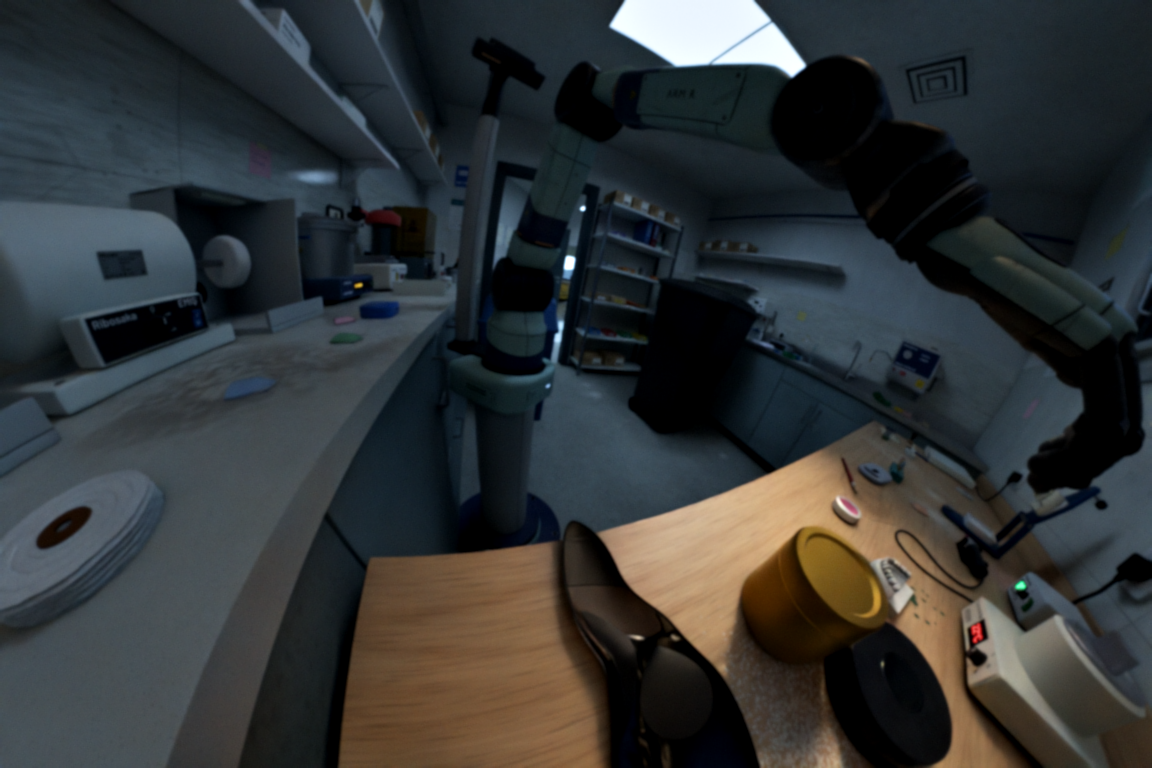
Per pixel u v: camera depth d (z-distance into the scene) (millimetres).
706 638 135
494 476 678
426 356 456
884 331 1161
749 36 457
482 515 874
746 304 1466
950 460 540
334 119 336
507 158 1730
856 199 79
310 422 126
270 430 106
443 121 1306
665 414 1864
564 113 246
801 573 117
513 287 456
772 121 92
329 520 125
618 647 122
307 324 310
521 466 702
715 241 2429
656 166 2126
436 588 140
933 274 62
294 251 295
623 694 94
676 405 1789
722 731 74
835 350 1544
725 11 383
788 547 144
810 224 1558
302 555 77
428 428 479
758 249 2126
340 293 464
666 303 1683
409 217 1481
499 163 1722
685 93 129
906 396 1040
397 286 680
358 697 64
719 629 141
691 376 1639
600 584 168
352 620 114
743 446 1943
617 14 518
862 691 63
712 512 262
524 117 1542
